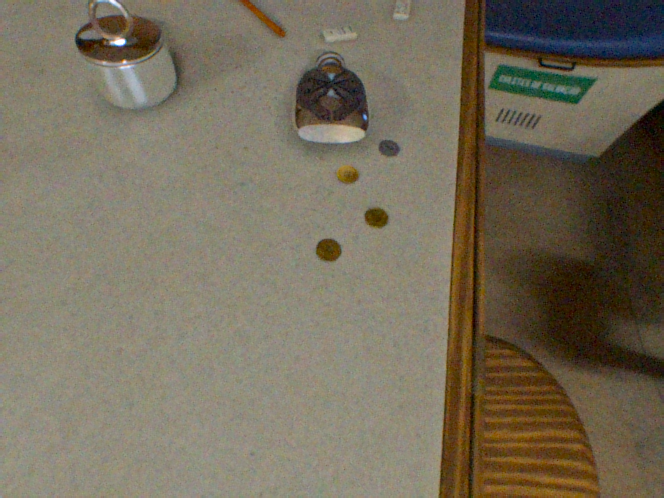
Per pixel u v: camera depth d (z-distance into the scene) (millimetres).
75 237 356
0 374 294
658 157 1502
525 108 1311
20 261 342
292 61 505
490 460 546
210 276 342
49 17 524
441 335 323
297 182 402
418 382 303
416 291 343
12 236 354
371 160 422
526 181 1417
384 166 418
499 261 1236
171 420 282
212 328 318
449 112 467
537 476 539
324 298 336
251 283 340
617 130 1310
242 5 569
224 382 297
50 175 392
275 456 273
